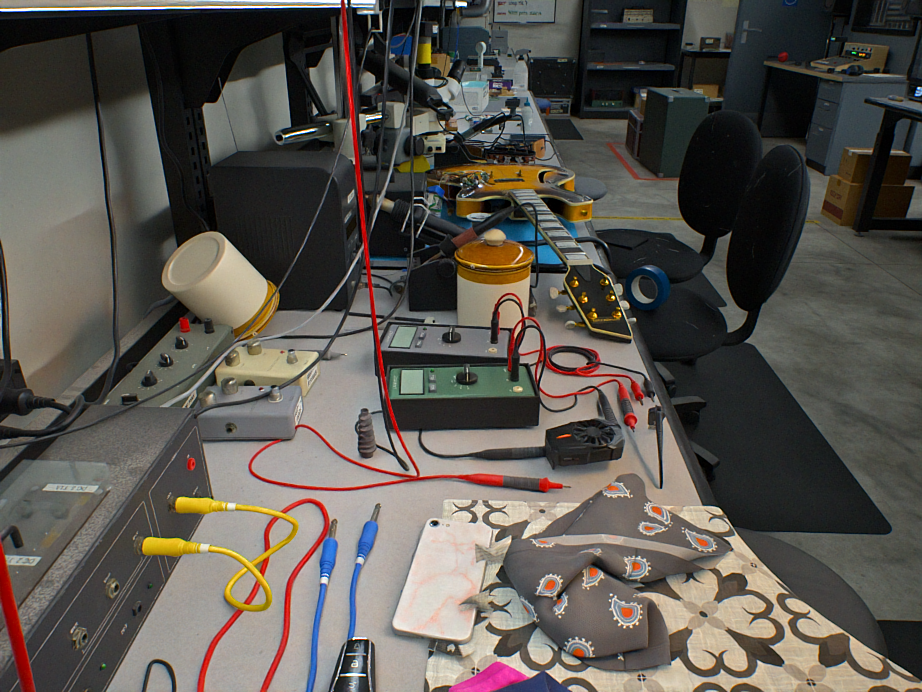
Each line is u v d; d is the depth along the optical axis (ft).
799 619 1.824
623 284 6.674
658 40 27.298
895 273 11.528
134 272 4.137
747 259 5.620
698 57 25.761
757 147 6.980
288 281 3.603
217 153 5.359
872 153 12.778
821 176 18.123
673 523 2.173
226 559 2.043
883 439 7.090
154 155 4.345
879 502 6.185
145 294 4.279
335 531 2.117
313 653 1.728
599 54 26.993
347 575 1.988
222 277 3.046
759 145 6.984
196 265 3.083
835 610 2.906
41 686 1.389
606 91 28.265
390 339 3.093
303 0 1.673
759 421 7.381
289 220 3.451
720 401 7.753
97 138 3.701
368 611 1.870
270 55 6.577
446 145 6.143
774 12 21.507
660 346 5.665
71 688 1.494
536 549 1.985
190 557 2.049
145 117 4.215
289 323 3.557
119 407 2.121
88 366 3.676
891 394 7.916
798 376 8.300
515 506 2.259
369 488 2.347
